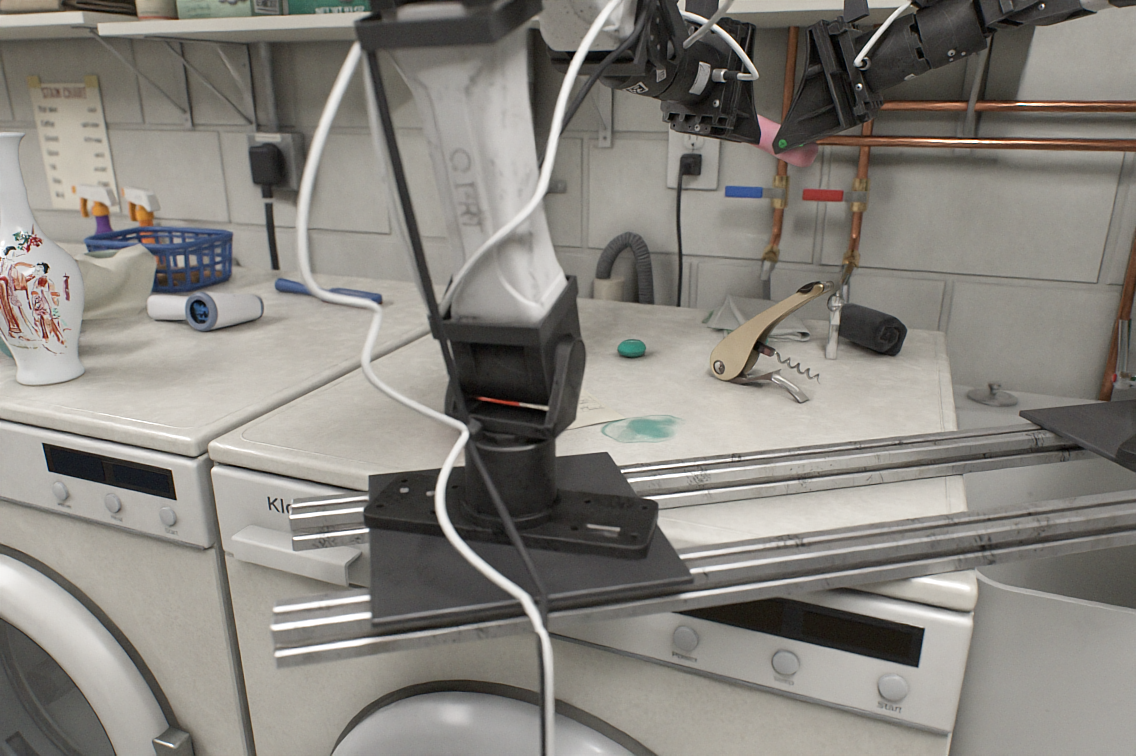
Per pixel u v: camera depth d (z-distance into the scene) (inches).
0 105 75.70
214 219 70.40
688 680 26.64
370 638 19.33
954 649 22.72
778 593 21.67
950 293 50.79
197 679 36.44
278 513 30.99
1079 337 48.75
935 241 50.06
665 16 24.19
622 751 27.94
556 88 55.87
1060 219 47.28
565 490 23.62
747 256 54.56
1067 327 48.83
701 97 29.36
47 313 36.39
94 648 36.65
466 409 21.77
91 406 35.12
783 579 21.68
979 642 30.78
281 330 46.46
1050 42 44.91
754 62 50.78
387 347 43.60
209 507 32.99
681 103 29.58
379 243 65.00
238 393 36.65
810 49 30.75
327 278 59.63
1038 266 48.42
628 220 56.83
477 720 28.84
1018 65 45.77
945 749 24.00
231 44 62.72
